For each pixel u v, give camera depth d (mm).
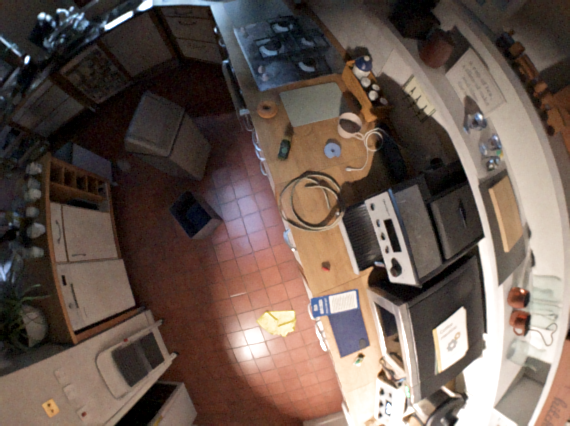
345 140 864
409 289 551
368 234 766
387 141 787
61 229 984
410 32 398
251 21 1026
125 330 1193
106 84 1772
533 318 246
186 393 1396
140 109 1009
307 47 966
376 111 784
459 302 471
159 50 1705
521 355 227
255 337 1542
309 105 894
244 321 1572
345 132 792
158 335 1526
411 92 657
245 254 1673
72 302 878
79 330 928
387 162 819
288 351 1511
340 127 793
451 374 415
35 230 765
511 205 306
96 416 513
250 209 1736
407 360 455
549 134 139
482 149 345
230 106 1920
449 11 314
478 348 422
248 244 1686
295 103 898
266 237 1691
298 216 815
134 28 1319
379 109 771
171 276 1656
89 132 1978
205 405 1402
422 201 457
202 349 1529
